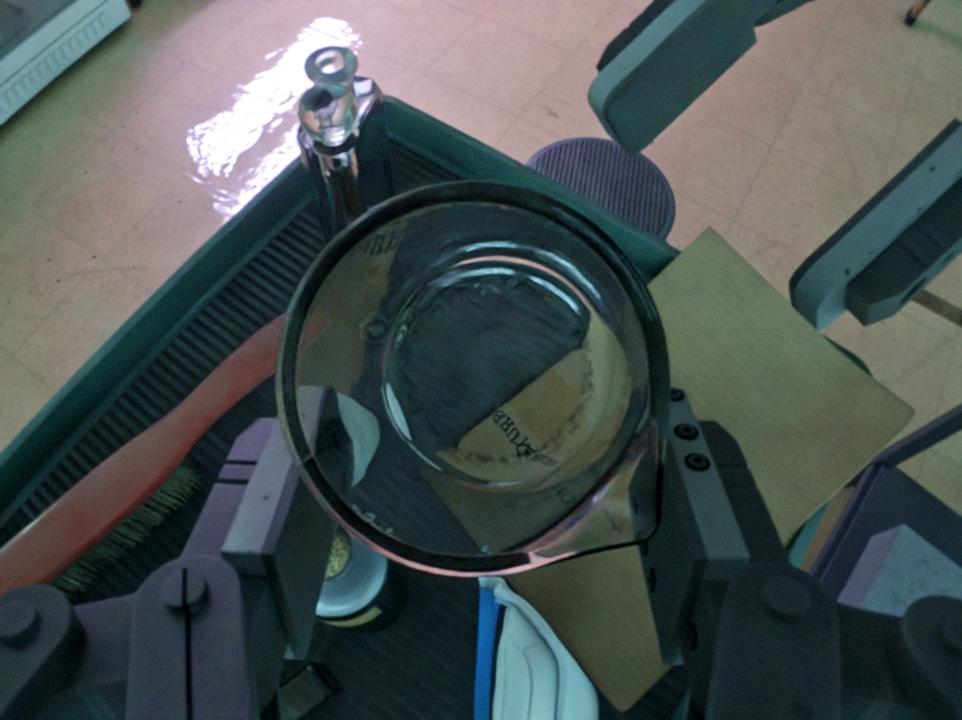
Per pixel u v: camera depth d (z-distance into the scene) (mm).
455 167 596
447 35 1856
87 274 1490
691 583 76
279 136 1677
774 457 458
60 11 1656
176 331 522
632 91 125
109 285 1477
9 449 434
